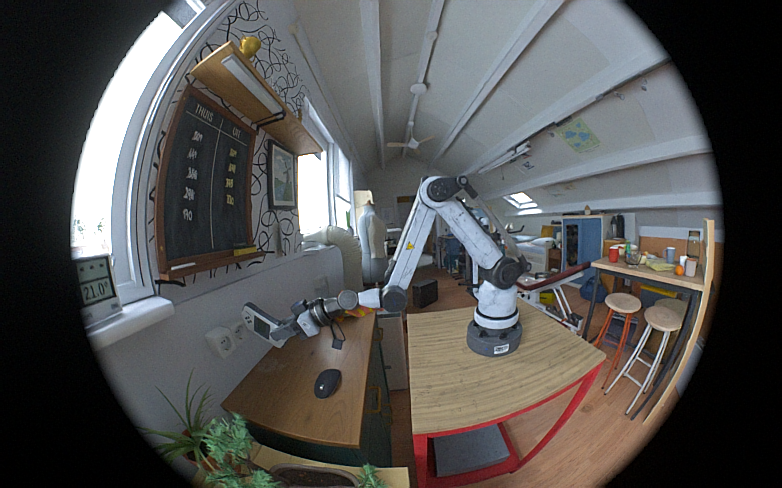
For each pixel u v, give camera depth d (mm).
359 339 573
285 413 225
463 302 2617
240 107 362
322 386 317
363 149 3191
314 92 1032
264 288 533
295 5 368
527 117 1603
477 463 299
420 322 599
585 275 1913
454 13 752
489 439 414
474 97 1805
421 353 426
